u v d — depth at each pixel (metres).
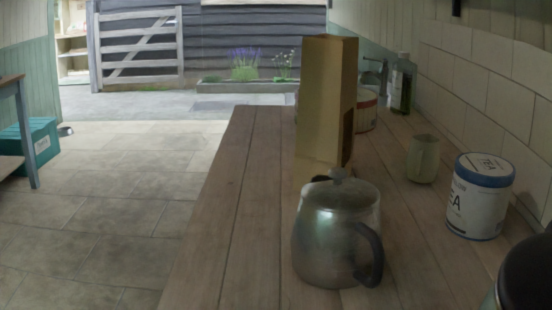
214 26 5.424
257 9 5.318
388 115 1.230
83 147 3.555
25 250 1.993
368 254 0.482
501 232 0.594
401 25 1.466
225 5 5.319
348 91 0.727
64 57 6.428
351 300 0.476
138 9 5.364
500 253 0.536
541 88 0.564
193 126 4.092
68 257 1.980
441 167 0.851
